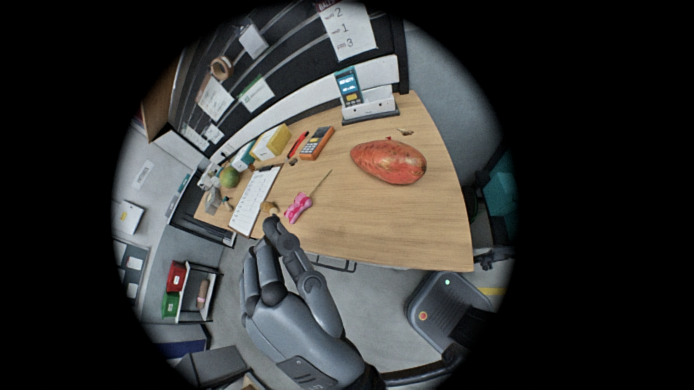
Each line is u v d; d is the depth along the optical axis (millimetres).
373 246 234
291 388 730
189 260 1595
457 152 510
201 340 1238
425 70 284
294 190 410
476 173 435
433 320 458
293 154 509
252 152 603
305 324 68
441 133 475
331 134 441
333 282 1068
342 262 1109
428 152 246
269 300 72
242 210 519
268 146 533
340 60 340
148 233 1077
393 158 191
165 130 714
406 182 204
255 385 755
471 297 395
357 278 991
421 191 226
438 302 486
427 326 461
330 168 376
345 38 264
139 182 947
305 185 396
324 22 227
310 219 332
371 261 225
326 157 407
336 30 246
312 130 538
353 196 301
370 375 60
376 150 220
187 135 848
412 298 626
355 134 393
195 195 1704
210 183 990
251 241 1826
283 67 394
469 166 535
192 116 652
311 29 253
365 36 243
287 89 489
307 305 79
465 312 382
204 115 652
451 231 170
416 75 316
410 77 333
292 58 357
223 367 810
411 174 184
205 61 337
